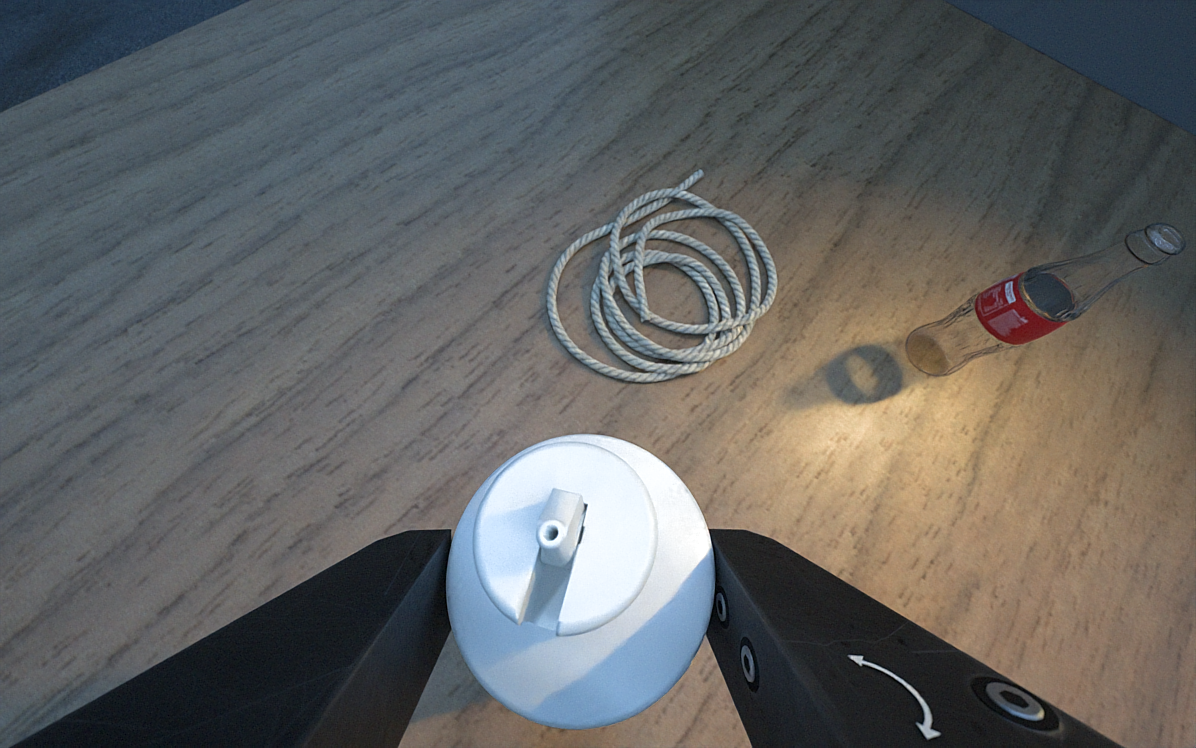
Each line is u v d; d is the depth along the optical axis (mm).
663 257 404
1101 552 357
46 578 280
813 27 581
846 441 370
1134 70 572
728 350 374
